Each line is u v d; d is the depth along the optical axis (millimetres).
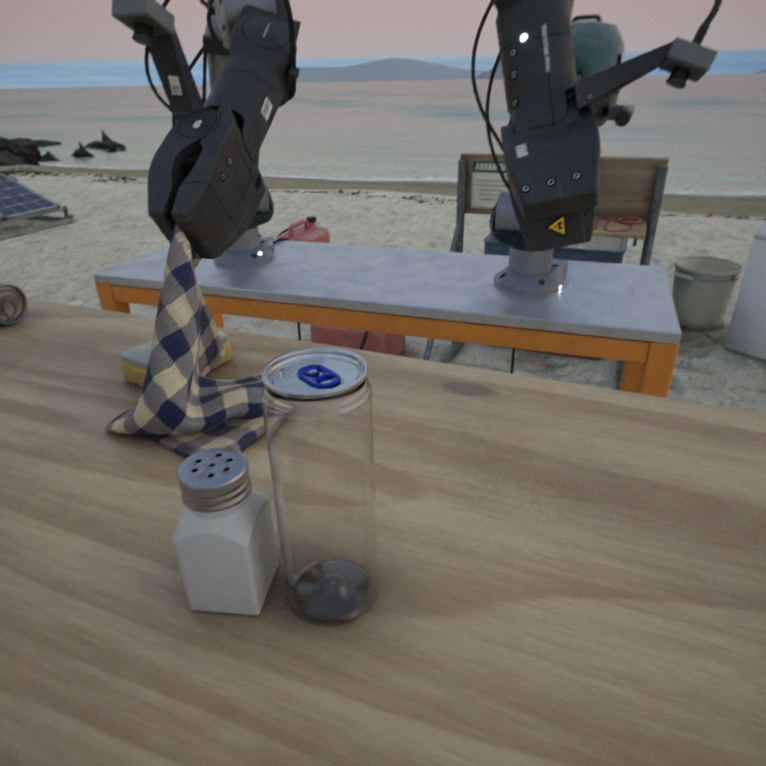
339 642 338
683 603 358
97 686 316
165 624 351
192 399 541
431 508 442
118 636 344
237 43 591
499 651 331
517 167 506
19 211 4699
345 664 325
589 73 1993
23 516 442
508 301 838
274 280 947
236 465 332
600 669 319
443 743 285
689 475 473
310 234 2969
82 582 382
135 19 478
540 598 364
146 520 436
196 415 521
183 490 322
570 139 502
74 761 281
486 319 800
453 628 345
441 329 831
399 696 308
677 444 512
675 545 403
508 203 845
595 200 489
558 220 574
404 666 323
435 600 364
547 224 577
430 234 4436
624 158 1992
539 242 582
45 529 429
